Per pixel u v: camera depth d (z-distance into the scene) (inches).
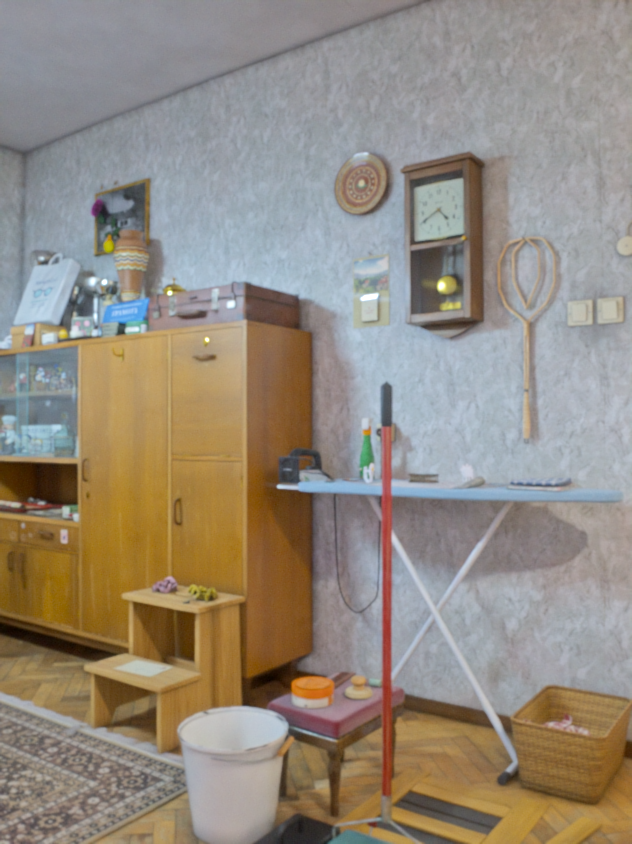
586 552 92.40
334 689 84.50
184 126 134.07
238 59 122.94
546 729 79.29
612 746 79.81
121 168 144.01
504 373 98.86
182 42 117.16
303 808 77.74
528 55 96.99
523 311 97.39
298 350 113.76
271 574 107.91
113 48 118.61
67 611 126.87
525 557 96.96
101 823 73.65
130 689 103.31
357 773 86.01
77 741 93.96
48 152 158.11
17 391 136.72
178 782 82.97
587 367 92.54
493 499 84.08
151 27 112.49
